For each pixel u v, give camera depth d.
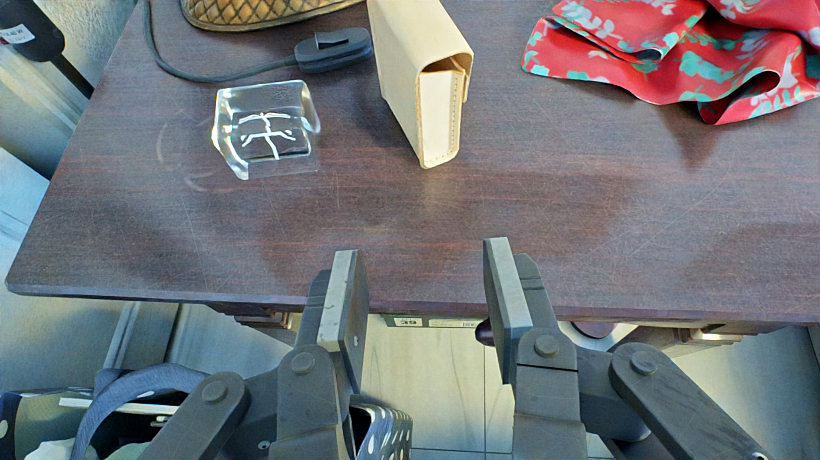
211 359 0.831
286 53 0.372
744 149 0.309
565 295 0.270
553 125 0.326
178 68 0.372
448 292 0.274
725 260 0.274
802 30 0.294
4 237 0.505
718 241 0.280
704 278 0.270
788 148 0.308
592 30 0.345
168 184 0.320
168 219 0.307
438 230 0.293
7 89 0.482
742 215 0.287
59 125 0.548
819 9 0.309
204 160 0.328
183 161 0.328
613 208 0.294
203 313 0.872
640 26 0.343
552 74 0.344
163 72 0.370
